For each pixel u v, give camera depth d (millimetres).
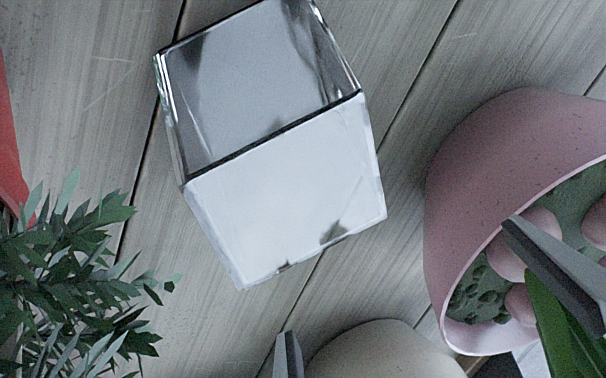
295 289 429
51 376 124
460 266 311
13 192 171
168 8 255
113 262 347
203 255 369
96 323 174
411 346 461
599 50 374
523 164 301
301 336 476
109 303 141
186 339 422
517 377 559
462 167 334
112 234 331
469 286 357
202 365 452
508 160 308
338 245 413
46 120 270
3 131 189
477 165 322
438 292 335
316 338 487
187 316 405
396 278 469
